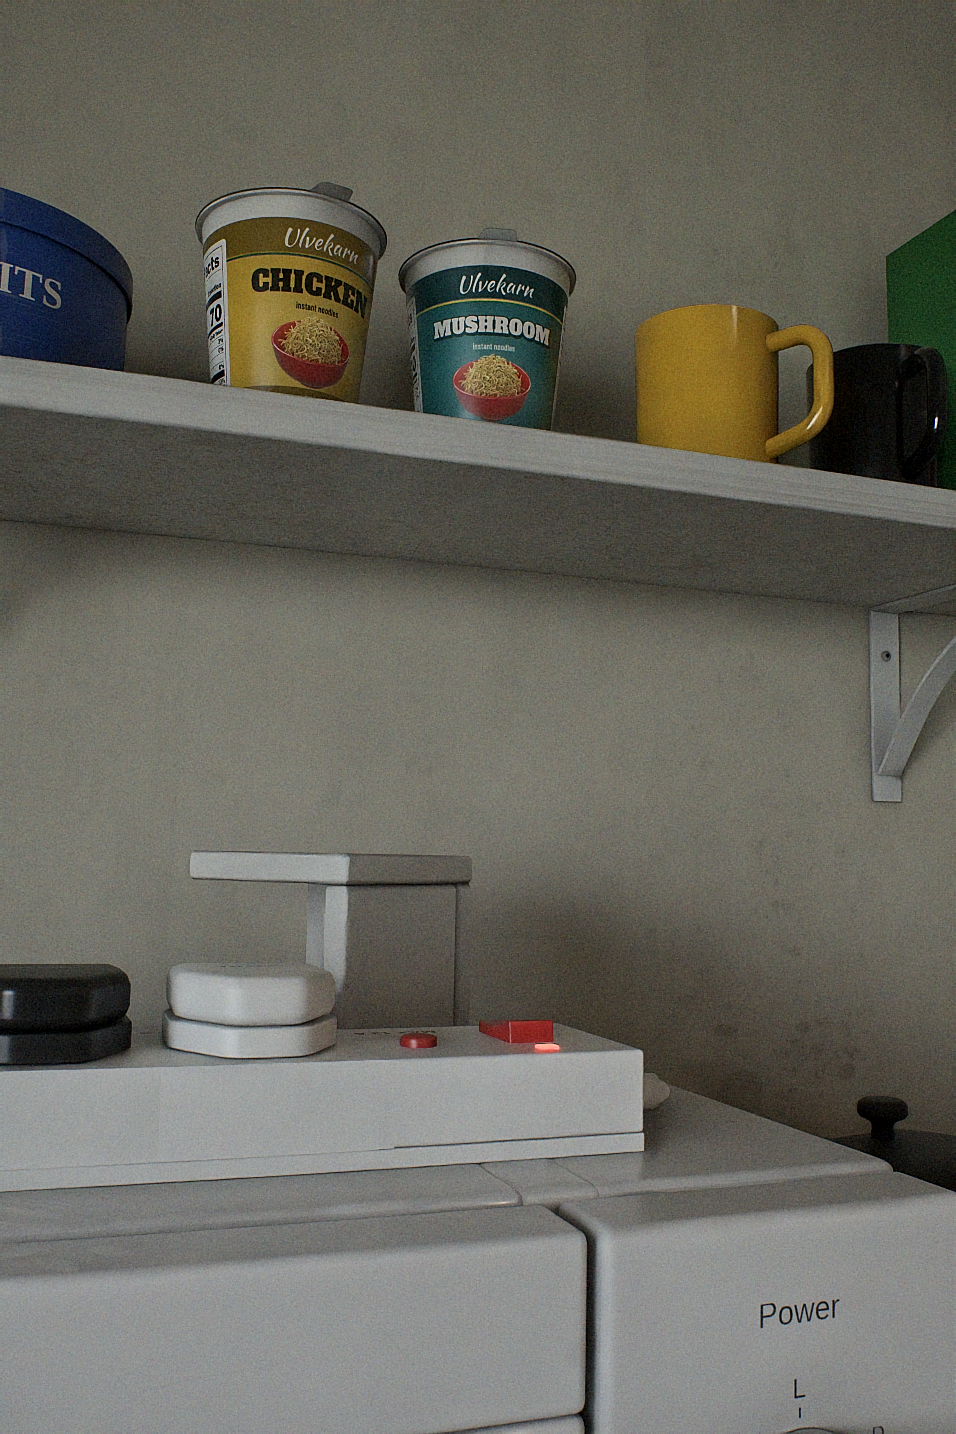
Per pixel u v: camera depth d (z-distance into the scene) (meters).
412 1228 0.301
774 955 0.848
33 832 0.695
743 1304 0.313
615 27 0.880
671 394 0.686
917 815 0.899
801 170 0.923
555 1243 0.298
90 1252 0.277
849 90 0.947
